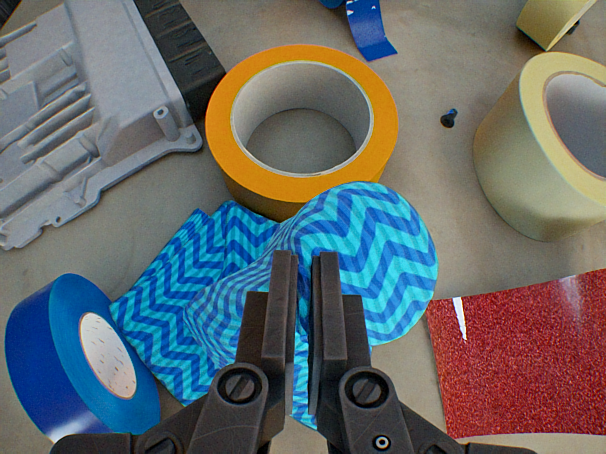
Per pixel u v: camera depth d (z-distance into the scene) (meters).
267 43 0.279
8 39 0.254
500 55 0.282
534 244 0.234
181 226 0.234
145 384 0.191
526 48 0.286
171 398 0.208
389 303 0.128
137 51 0.228
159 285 0.215
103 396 0.141
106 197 0.243
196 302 0.173
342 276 0.119
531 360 0.184
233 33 0.283
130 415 0.154
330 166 0.248
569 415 0.162
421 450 0.064
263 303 0.100
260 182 0.190
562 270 0.228
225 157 0.194
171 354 0.199
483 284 0.227
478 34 0.288
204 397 0.075
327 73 0.217
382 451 0.060
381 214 0.125
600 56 0.288
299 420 0.187
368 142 0.197
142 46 0.229
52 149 0.227
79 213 0.233
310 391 0.086
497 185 0.224
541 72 0.186
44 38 0.245
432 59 0.276
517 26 0.276
